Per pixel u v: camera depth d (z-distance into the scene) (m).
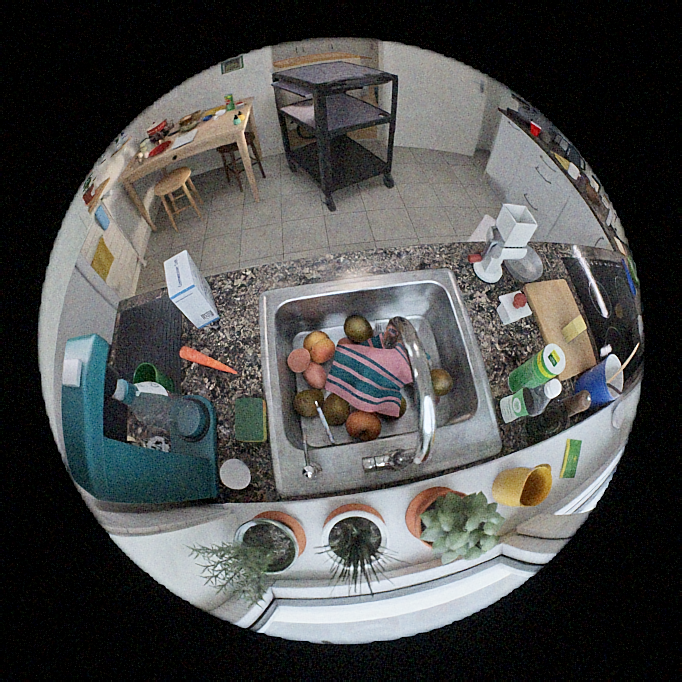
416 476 0.616
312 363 0.851
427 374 0.337
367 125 1.584
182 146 1.474
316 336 0.853
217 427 0.670
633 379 0.649
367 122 1.561
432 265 0.823
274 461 0.636
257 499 0.605
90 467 0.230
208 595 0.249
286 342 0.867
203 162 2.338
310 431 0.830
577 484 0.459
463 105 1.863
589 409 0.609
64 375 0.263
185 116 1.655
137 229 1.943
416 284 0.807
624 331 0.721
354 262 0.831
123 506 0.329
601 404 0.553
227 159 2.395
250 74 1.518
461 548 0.283
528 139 1.365
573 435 0.511
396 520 0.480
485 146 2.490
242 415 0.648
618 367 0.532
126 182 1.543
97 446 0.260
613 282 0.806
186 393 0.702
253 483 0.620
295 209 2.136
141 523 0.240
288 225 2.074
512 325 0.749
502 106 1.837
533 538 0.338
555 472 0.484
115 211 1.563
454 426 0.655
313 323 0.911
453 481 0.502
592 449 0.487
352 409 0.850
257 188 2.263
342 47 2.076
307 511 0.491
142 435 0.657
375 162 2.068
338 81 1.177
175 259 0.653
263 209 2.154
